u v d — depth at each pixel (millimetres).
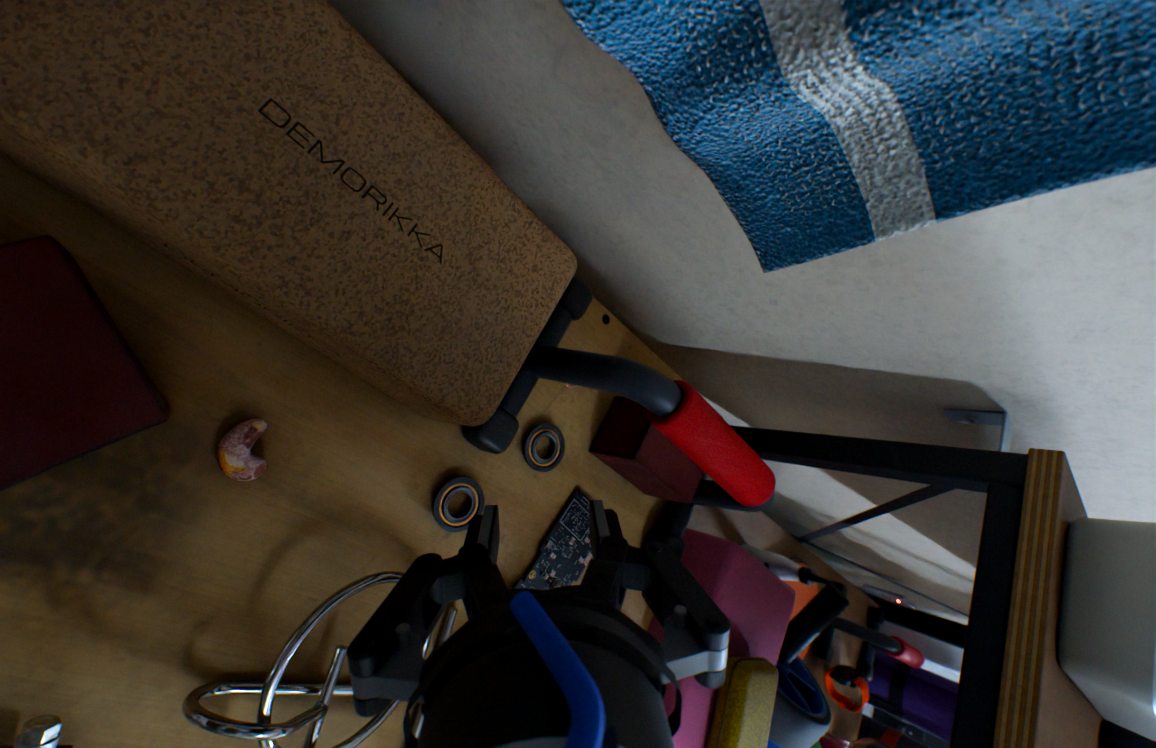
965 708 303
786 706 560
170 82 182
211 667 249
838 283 347
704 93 176
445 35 303
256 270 199
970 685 306
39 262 177
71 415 182
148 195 179
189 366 244
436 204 244
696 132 191
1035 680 285
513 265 271
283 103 203
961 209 176
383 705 178
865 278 332
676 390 293
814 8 141
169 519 239
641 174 336
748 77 165
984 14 124
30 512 211
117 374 190
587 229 416
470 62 313
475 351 256
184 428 242
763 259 234
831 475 667
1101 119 142
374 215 225
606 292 494
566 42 273
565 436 385
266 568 263
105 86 171
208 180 188
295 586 271
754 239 231
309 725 275
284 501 268
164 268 238
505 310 267
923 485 574
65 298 181
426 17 297
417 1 290
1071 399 350
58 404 180
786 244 224
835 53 145
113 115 172
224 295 252
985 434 432
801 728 561
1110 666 286
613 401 413
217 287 241
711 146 197
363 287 223
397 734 305
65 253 189
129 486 230
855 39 140
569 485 387
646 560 226
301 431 273
